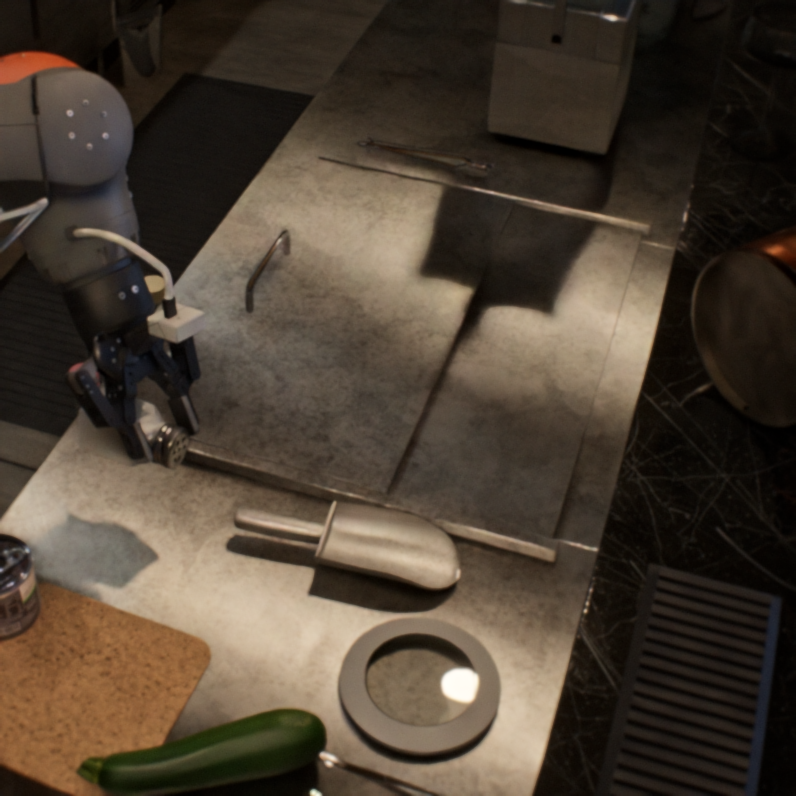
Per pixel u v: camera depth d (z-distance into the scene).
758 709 0.861
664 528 1.000
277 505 1.288
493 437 1.354
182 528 1.263
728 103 1.524
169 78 3.830
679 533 0.996
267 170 1.768
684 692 0.875
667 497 1.026
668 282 1.248
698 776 0.825
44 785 1.041
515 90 1.778
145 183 3.377
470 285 1.547
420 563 1.222
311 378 1.416
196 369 1.218
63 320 2.934
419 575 1.211
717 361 1.124
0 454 2.606
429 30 2.102
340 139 1.832
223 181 3.390
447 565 1.223
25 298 2.996
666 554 0.979
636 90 1.955
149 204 3.301
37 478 1.314
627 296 1.556
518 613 1.184
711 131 1.472
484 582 1.213
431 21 2.128
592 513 1.282
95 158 1.078
